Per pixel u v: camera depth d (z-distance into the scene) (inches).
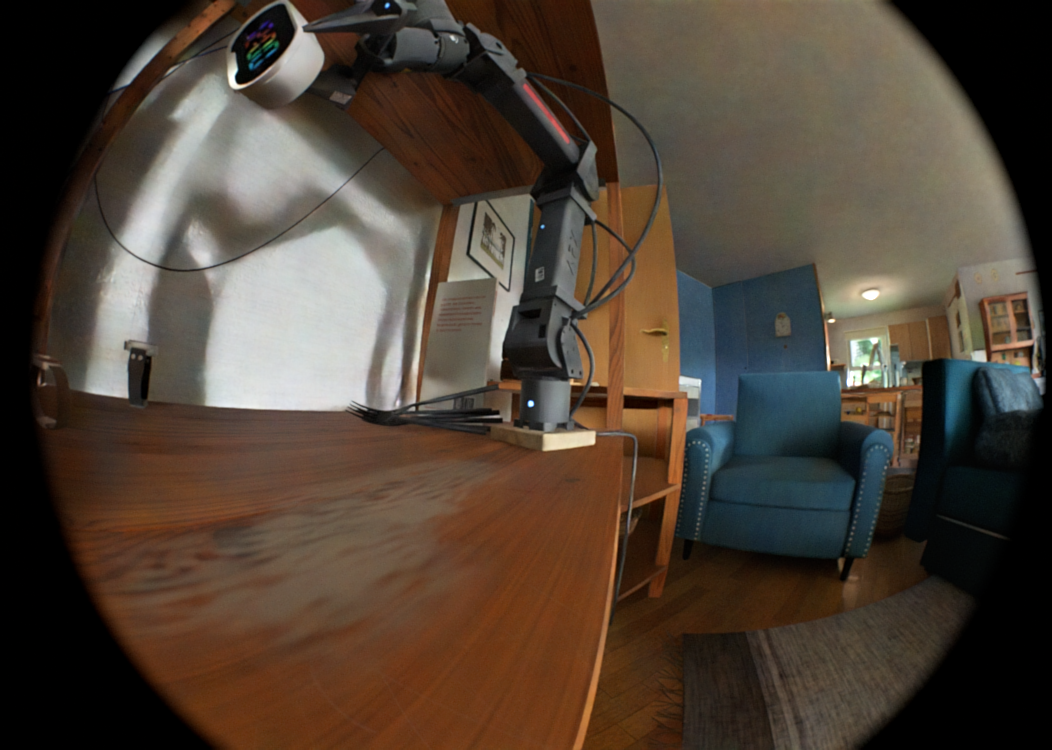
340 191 21.92
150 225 6.42
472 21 10.25
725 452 47.02
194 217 9.63
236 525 2.47
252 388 15.87
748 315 148.67
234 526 2.42
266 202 15.05
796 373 48.22
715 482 40.06
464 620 2.18
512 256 63.59
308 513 3.68
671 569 39.44
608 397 24.55
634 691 15.91
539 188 16.85
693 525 40.80
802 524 28.70
